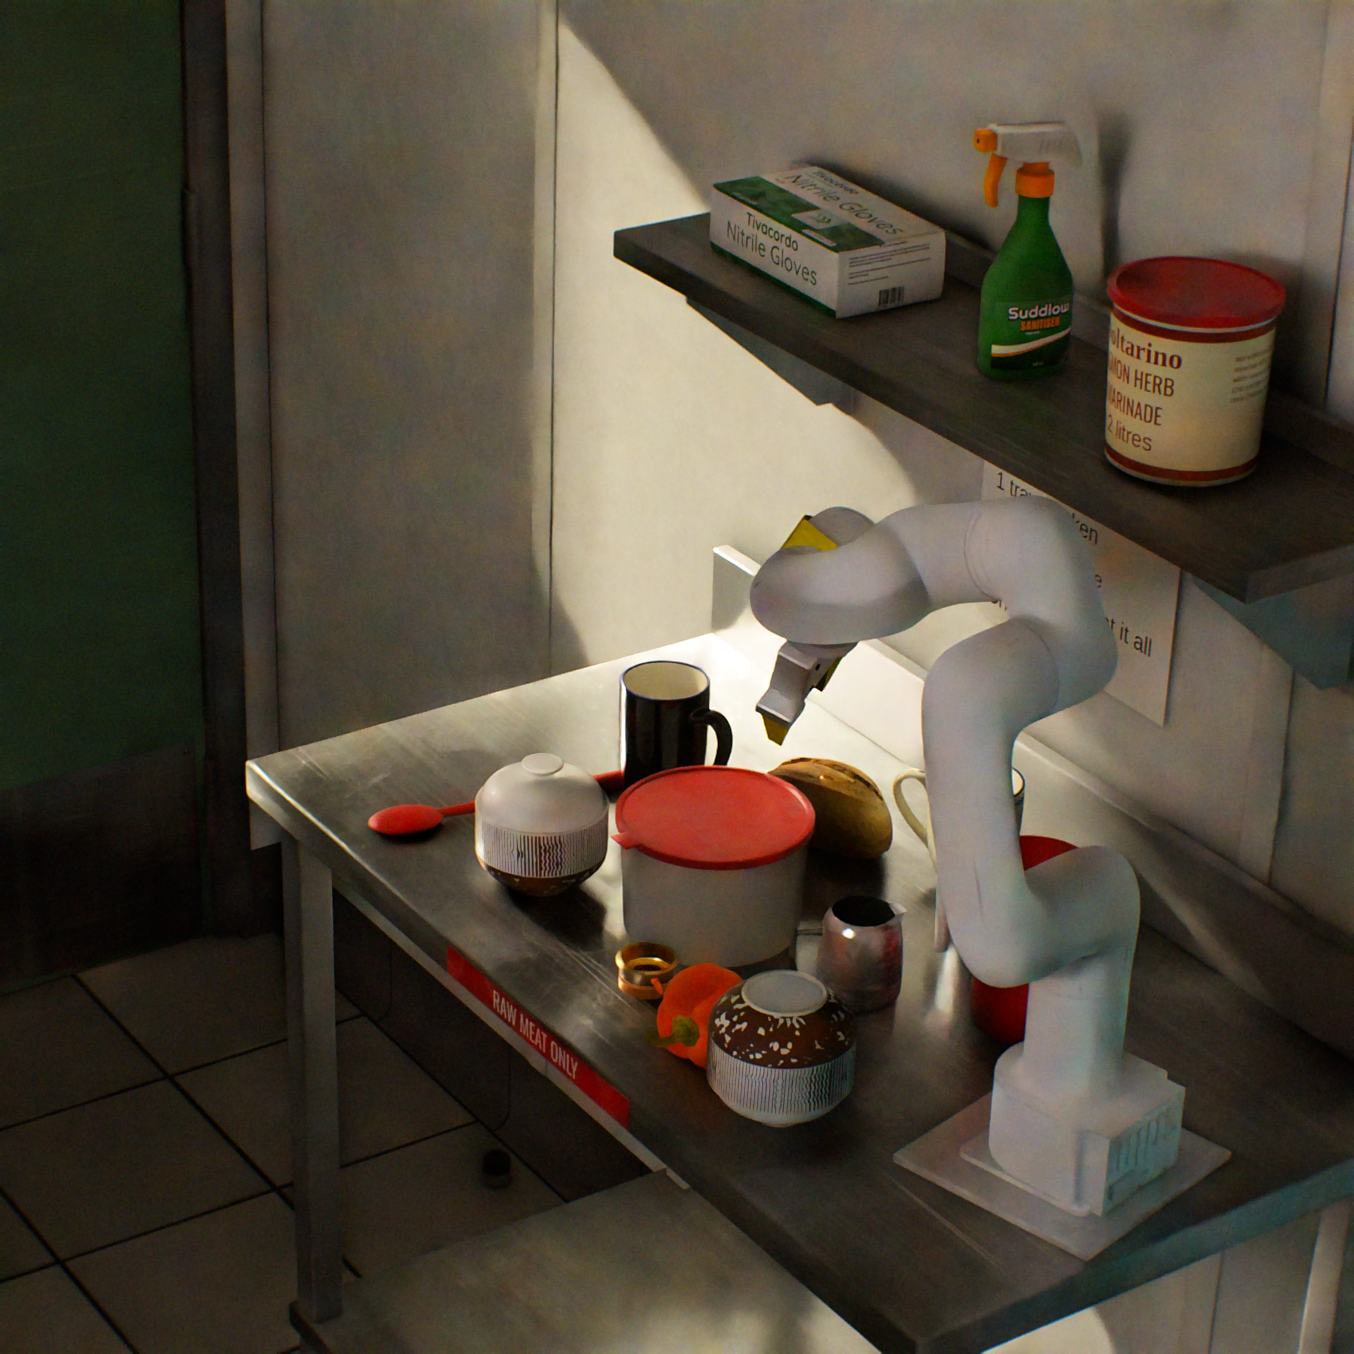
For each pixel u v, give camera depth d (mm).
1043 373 2994
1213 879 3096
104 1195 4302
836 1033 2826
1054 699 2631
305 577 4598
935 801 2634
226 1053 4601
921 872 3273
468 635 4245
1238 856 3100
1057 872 2691
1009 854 2613
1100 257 3065
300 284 4408
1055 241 2957
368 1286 3758
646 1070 2959
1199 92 2902
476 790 3395
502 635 4171
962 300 3164
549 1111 4364
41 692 4542
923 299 3154
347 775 3415
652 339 3728
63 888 4684
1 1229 4229
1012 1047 2850
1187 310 2737
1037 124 2915
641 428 3790
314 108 4263
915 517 2730
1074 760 3273
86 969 4782
